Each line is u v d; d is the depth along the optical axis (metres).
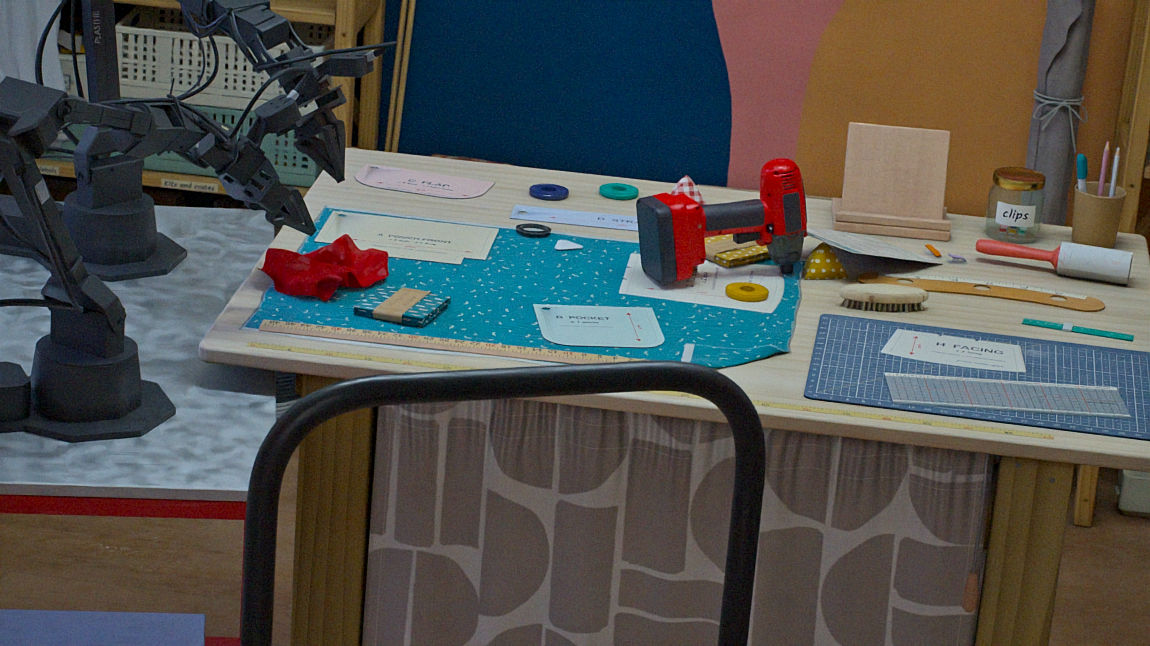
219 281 4.132
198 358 3.852
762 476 2.865
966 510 3.787
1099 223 4.368
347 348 3.773
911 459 3.778
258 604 2.734
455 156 5.992
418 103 5.964
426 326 3.868
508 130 5.961
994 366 3.883
